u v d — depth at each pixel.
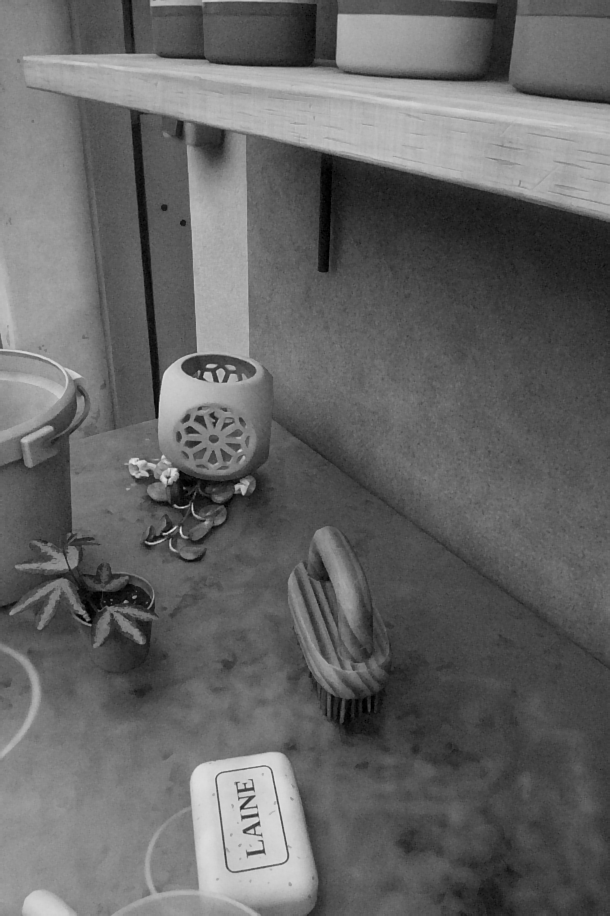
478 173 0.229
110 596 0.506
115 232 1.867
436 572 0.598
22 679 0.489
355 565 0.449
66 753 0.440
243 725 0.462
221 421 0.641
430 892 0.373
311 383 0.746
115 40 1.667
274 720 0.466
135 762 0.436
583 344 0.465
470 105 0.231
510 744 0.454
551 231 0.461
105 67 0.443
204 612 0.551
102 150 1.760
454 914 0.363
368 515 0.666
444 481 0.614
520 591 0.573
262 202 0.730
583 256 0.447
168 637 0.527
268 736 0.455
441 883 0.377
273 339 0.785
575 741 0.456
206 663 0.507
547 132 0.204
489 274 0.513
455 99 0.251
